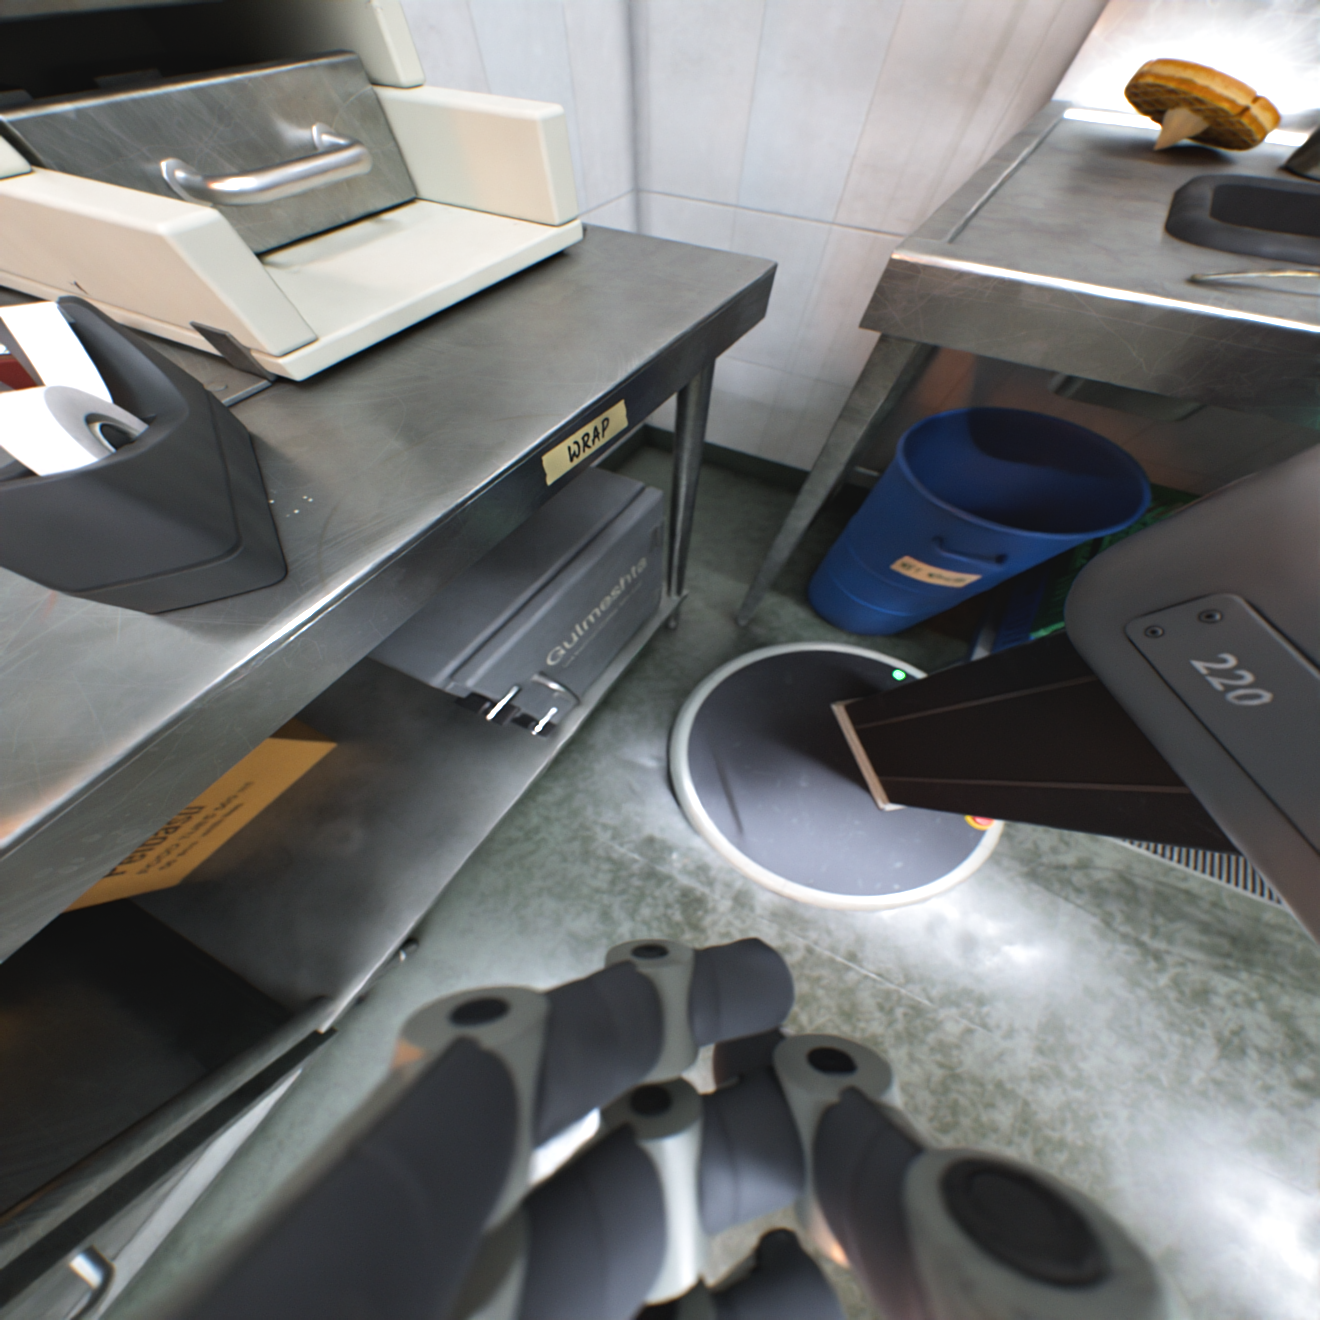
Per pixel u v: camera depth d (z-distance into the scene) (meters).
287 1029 0.509
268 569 0.166
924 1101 0.688
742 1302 0.070
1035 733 0.379
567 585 0.462
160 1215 0.515
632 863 0.849
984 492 0.887
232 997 0.604
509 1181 0.054
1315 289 0.316
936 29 0.544
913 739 0.557
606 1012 0.074
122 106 0.206
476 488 0.203
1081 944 0.793
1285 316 0.267
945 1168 0.061
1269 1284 0.601
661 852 0.859
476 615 0.436
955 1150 0.066
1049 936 0.799
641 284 0.306
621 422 0.274
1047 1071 0.707
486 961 0.769
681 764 0.700
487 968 0.764
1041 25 0.513
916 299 0.330
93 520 0.125
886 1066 0.088
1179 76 0.408
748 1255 0.078
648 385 0.276
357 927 0.619
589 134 0.688
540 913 0.806
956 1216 0.055
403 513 0.193
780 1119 0.081
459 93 0.271
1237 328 0.275
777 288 0.880
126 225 0.172
